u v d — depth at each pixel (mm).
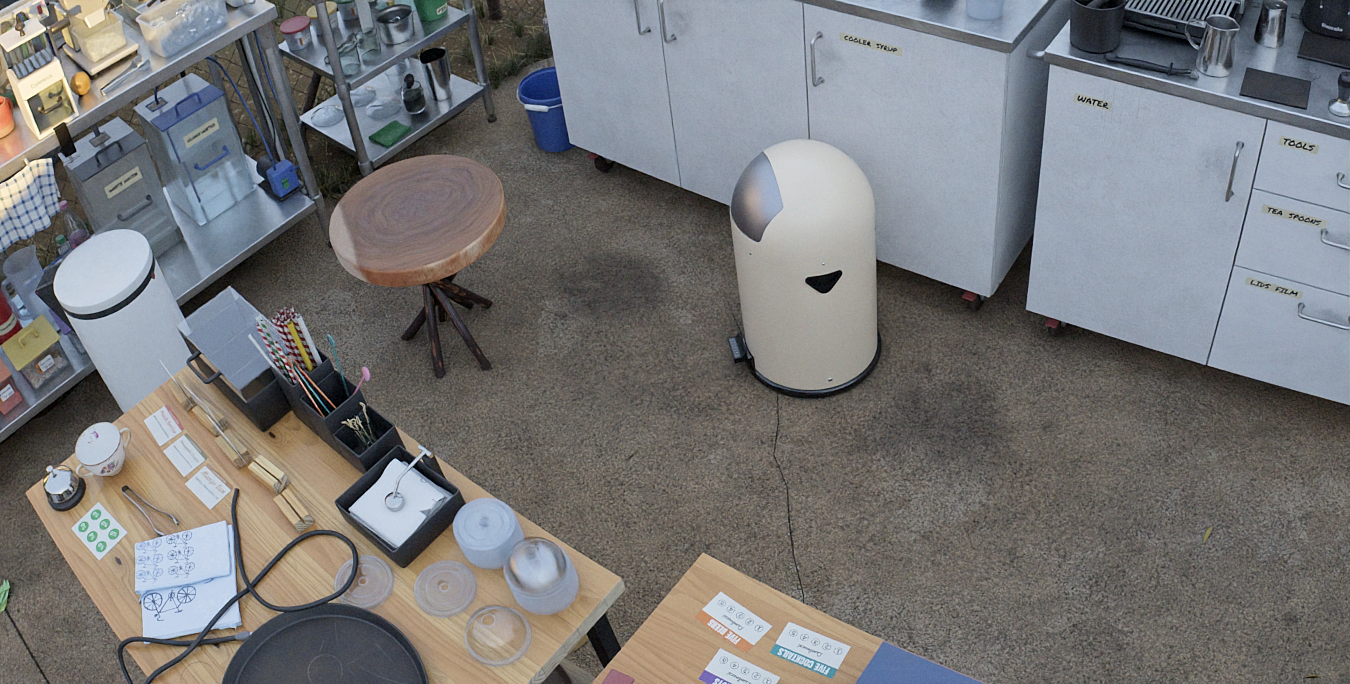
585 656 1804
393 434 1364
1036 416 2445
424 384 2463
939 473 2291
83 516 1144
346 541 1215
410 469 1285
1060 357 2626
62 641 1513
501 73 3890
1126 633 1873
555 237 3044
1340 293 2135
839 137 2653
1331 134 1983
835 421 2438
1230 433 2357
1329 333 2185
